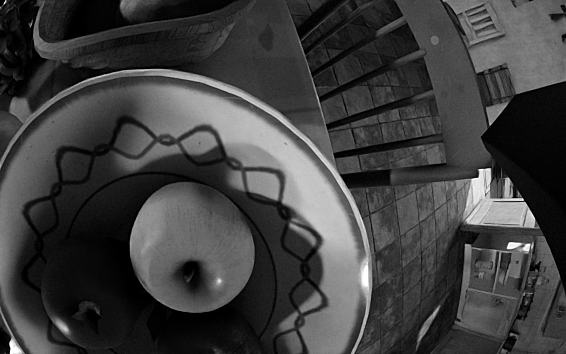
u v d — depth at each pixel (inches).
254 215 6.46
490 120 59.65
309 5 46.23
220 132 5.23
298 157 4.98
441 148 62.71
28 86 4.21
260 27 7.99
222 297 4.19
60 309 2.45
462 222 68.44
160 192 4.56
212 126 5.06
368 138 49.08
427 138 11.45
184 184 4.86
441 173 10.47
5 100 3.57
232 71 7.49
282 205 6.27
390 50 56.17
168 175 5.74
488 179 85.19
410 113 56.54
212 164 5.89
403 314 53.03
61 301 2.53
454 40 8.02
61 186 4.08
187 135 5.32
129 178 5.33
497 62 47.84
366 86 50.31
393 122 53.05
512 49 38.72
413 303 54.87
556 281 26.47
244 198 6.32
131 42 3.85
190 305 3.98
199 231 3.77
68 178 4.19
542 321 26.77
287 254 6.60
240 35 7.66
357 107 48.50
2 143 2.64
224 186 6.17
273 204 6.33
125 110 4.12
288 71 8.31
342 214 5.18
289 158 5.15
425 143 11.67
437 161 60.97
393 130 52.78
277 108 8.04
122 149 4.93
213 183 6.11
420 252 55.66
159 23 3.89
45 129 2.88
